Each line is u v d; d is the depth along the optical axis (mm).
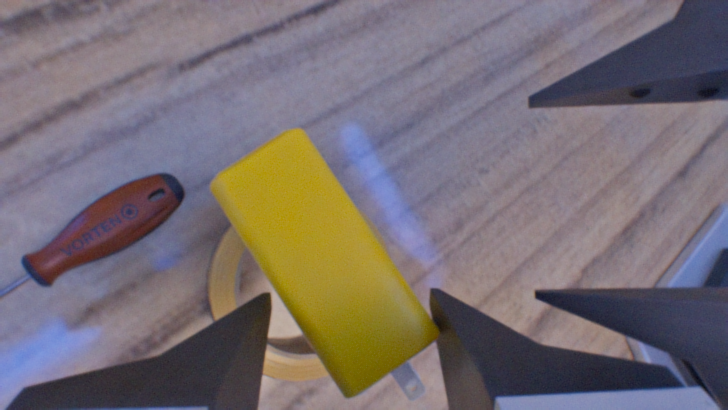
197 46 250
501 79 347
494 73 344
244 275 254
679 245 437
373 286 118
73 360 216
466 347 97
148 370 88
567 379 84
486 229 332
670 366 398
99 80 228
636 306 125
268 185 121
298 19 277
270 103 266
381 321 117
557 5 380
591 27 398
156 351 232
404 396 294
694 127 461
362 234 121
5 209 207
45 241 214
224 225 251
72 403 78
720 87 129
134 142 233
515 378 84
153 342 232
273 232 120
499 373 85
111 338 224
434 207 313
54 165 217
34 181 213
